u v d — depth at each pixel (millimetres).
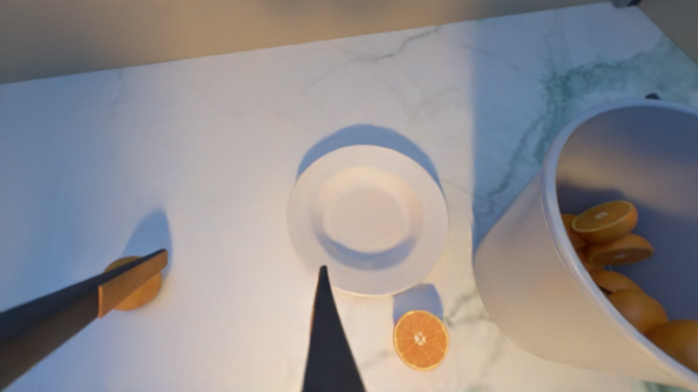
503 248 384
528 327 375
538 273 314
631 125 361
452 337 451
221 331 442
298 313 457
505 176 575
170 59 662
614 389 431
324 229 498
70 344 427
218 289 466
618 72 709
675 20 753
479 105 648
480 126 624
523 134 620
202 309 453
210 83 643
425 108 638
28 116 588
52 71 622
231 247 495
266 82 650
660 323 375
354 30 711
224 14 609
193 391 409
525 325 378
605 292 438
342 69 676
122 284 151
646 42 760
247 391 412
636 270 462
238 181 547
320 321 127
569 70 705
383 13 692
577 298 272
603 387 432
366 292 431
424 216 494
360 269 454
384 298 471
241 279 474
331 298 149
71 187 528
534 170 583
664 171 391
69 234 493
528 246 325
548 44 741
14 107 595
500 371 435
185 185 539
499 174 576
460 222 531
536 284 322
